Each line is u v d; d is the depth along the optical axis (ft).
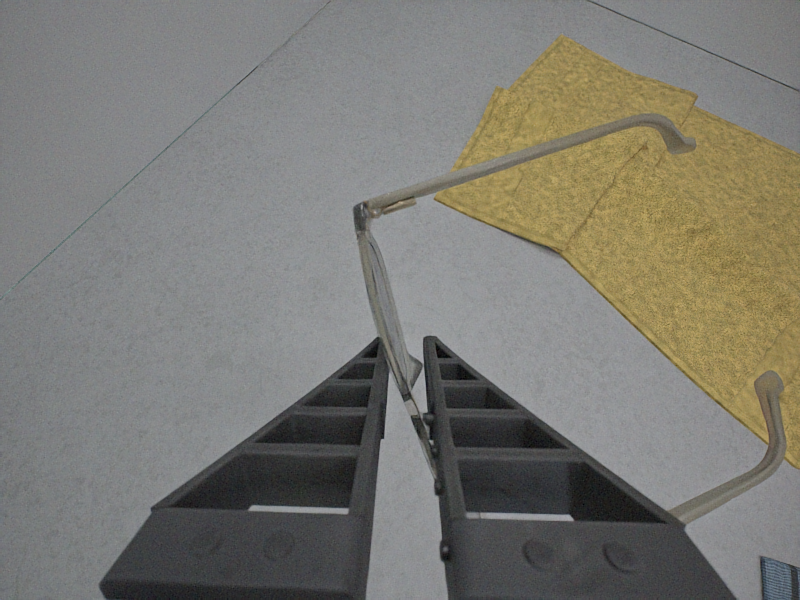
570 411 1.111
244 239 1.239
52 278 1.141
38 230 1.104
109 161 1.188
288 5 1.511
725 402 1.143
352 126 1.452
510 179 1.395
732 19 1.660
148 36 1.097
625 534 0.183
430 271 1.247
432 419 0.298
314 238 1.259
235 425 1.028
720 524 1.028
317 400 0.323
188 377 1.065
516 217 1.311
